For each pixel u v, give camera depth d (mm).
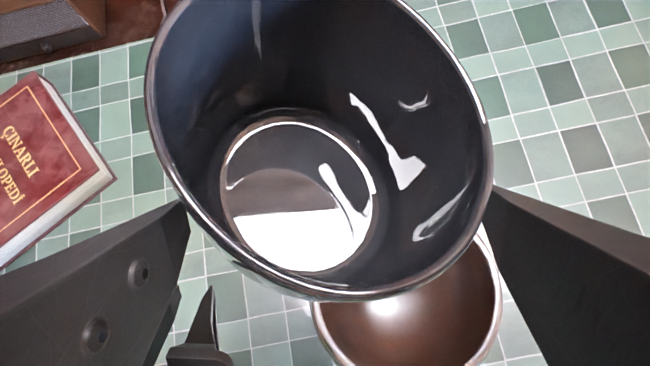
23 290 64
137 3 828
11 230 444
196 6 100
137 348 88
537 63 457
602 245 68
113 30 816
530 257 86
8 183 462
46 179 457
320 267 159
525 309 90
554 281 79
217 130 157
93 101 520
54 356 66
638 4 461
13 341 59
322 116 174
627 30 454
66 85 533
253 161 167
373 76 130
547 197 415
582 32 461
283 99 167
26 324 61
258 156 168
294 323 412
